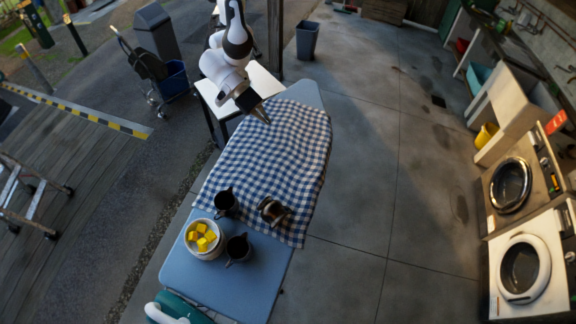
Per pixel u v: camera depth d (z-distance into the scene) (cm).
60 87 272.9
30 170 134.2
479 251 148.7
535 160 112.8
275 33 209.0
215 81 74.5
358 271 146.2
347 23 363.0
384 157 200.3
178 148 203.8
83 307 121.9
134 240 154.4
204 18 375.0
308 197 80.6
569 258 68.8
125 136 212.7
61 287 127.1
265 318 59.0
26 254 136.6
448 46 328.7
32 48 393.2
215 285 63.9
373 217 168.5
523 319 90.4
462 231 159.3
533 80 156.0
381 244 156.6
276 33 208.6
